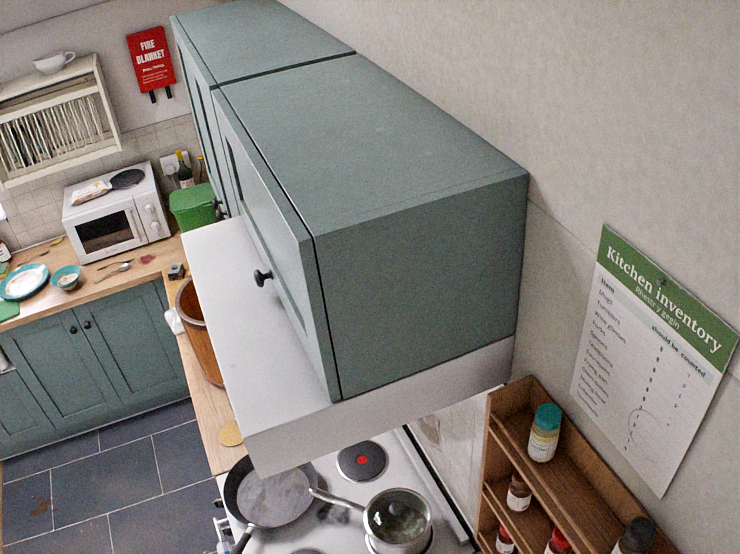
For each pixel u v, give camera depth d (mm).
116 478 2816
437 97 951
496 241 820
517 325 951
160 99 2745
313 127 930
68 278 2580
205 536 2554
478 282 854
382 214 719
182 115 2837
